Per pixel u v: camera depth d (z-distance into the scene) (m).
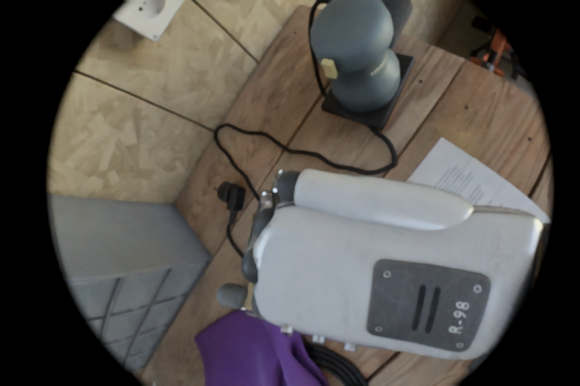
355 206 0.087
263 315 0.104
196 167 0.444
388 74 0.249
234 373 0.332
